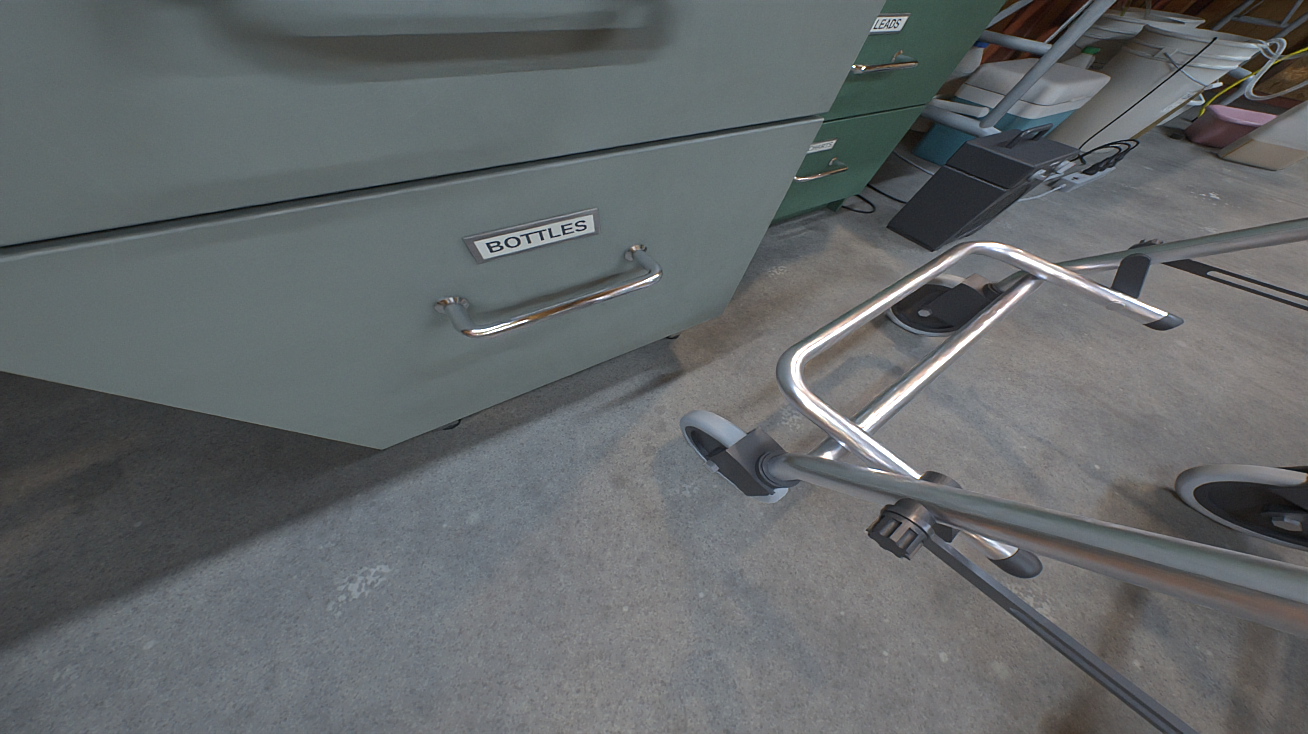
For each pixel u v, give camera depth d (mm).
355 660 320
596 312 303
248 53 94
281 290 153
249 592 344
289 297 158
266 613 336
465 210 163
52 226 104
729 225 286
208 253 128
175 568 352
